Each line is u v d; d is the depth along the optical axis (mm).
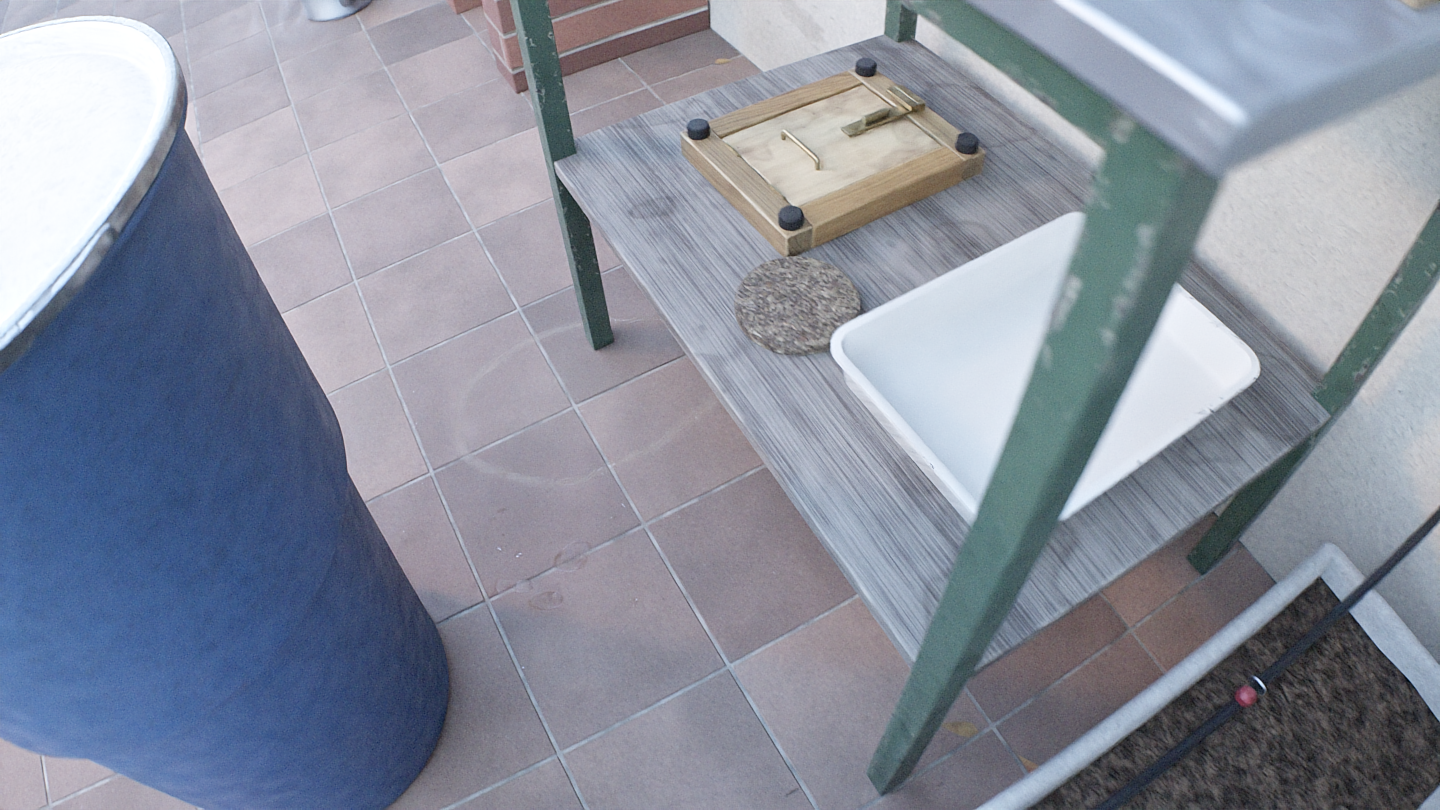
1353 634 664
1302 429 691
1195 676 637
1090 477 675
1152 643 913
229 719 569
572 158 945
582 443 1115
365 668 701
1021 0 227
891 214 865
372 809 824
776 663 935
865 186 847
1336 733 619
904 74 1011
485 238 1349
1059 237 794
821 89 947
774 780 862
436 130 1532
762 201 841
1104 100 253
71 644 415
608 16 1550
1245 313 770
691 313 802
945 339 765
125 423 389
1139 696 633
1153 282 268
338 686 666
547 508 1063
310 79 1687
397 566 817
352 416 1162
